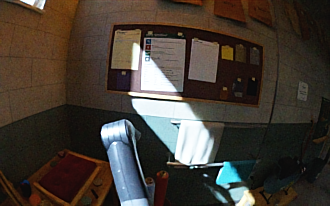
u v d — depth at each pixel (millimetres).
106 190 613
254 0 705
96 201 506
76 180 552
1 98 285
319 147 981
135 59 869
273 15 736
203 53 844
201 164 813
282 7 695
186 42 836
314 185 680
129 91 910
